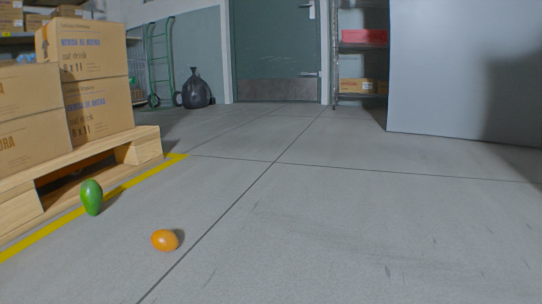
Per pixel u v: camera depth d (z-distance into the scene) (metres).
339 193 0.655
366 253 0.421
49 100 0.530
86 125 0.712
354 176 0.759
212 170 0.847
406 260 0.389
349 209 0.574
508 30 0.861
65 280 0.330
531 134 0.950
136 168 0.835
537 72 0.848
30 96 0.472
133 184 0.740
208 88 2.649
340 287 0.350
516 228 0.410
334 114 1.919
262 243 0.467
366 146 1.065
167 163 0.928
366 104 2.408
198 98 2.516
